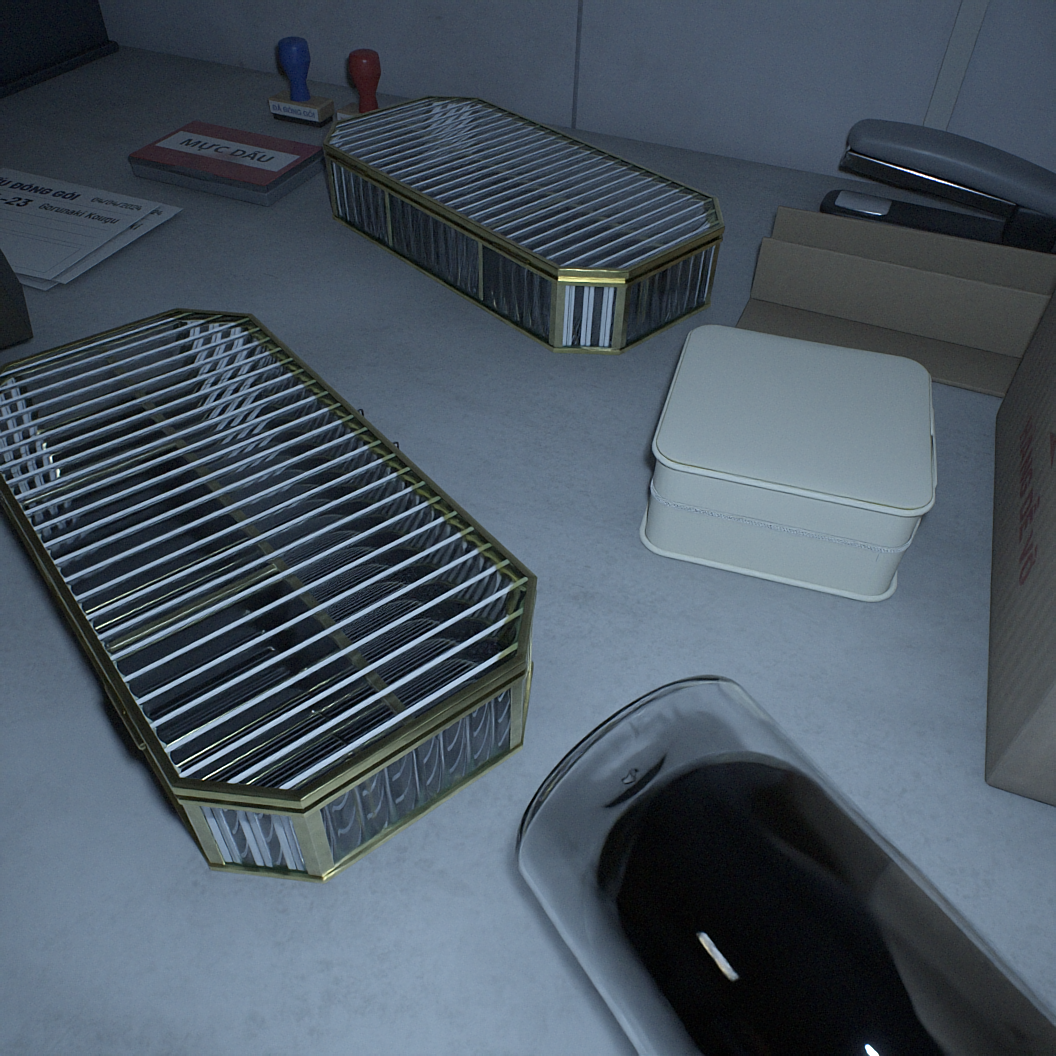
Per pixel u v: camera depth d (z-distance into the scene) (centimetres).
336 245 56.4
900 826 29.2
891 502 32.9
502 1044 24.4
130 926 26.4
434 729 26.5
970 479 41.6
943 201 62.9
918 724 32.0
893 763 30.9
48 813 28.9
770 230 59.2
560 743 31.1
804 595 36.3
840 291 49.9
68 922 26.4
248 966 25.7
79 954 25.8
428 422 43.8
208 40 80.3
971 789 30.2
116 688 26.5
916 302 48.6
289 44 66.5
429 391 45.6
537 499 40.0
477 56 71.6
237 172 60.2
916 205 60.5
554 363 47.6
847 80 62.4
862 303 49.8
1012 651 31.1
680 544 37.2
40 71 75.2
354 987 25.3
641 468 41.7
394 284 53.1
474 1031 24.6
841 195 61.1
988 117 60.4
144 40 83.0
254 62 79.9
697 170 65.7
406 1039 24.4
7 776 29.8
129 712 25.9
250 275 53.5
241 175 59.8
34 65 75.4
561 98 71.1
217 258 54.9
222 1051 24.1
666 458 34.5
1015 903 27.5
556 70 69.8
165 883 27.3
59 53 77.2
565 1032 24.6
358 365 47.1
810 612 35.6
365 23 73.6
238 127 69.6
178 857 27.9
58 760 30.2
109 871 27.6
